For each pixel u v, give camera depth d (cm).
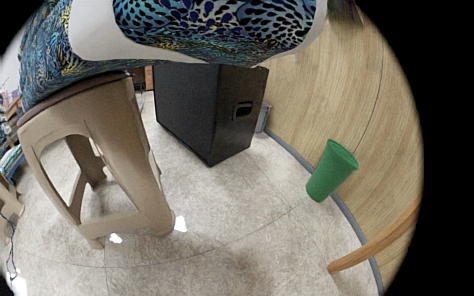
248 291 24.5
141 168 24.5
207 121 51.2
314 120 55.8
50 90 6.5
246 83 43.2
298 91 60.1
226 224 43.2
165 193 52.4
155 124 103.9
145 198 27.5
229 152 65.4
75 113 12.1
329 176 38.8
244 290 24.9
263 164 70.2
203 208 48.1
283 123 81.7
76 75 6.2
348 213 36.2
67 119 11.7
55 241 24.2
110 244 32.7
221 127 50.0
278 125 87.0
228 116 48.7
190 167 65.3
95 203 43.9
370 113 18.0
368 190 24.2
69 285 14.3
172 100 68.0
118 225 28.0
